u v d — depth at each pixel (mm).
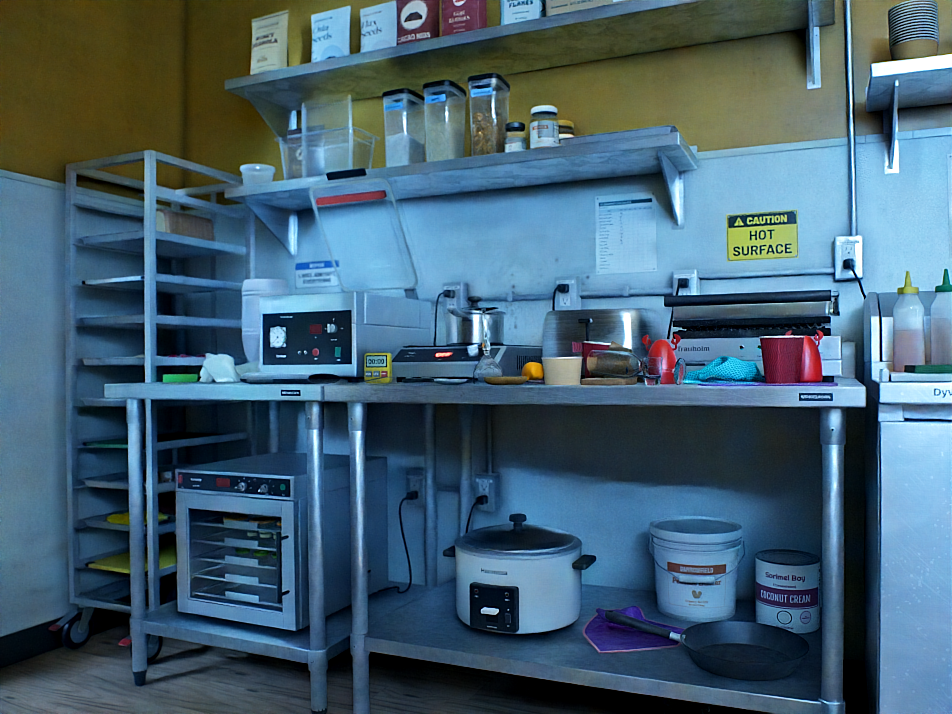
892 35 2012
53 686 2303
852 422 2200
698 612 2072
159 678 2374
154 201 2500
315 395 1996
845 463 2207
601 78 2490
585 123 2511
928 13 1942
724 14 2156
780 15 2159
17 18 2506
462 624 2081
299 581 2178
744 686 1653
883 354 1737
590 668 1769
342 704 2195
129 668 2452
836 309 2024
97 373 2794
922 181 2127
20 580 2507
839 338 1758
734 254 2328
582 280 2516
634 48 2397
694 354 1887
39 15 2579
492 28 2314
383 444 2810
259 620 2205
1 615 2443
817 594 1982
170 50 3112
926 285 2124
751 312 1854
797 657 1765
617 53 2437
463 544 2060
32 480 2554
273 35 2737
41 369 2590
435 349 2189
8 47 2479
